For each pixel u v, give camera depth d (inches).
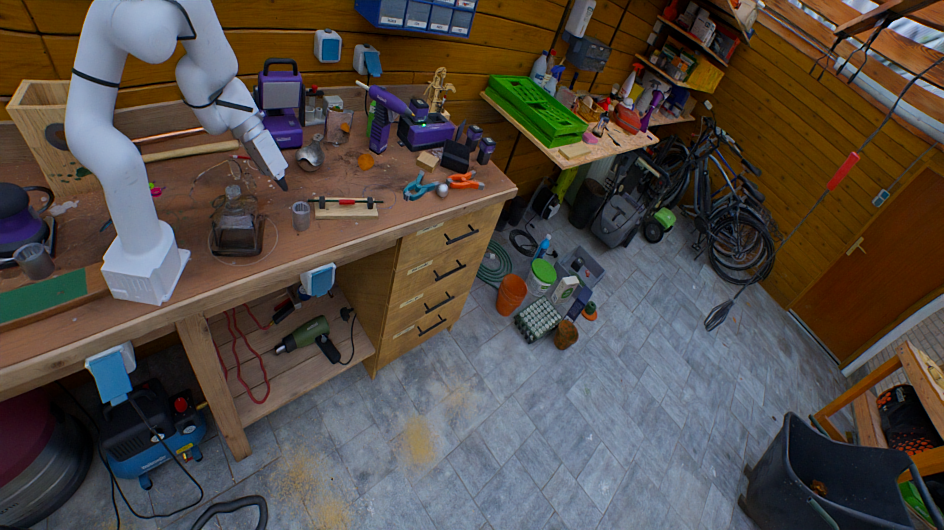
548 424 71.66
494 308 87.48
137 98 31.73
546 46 78.36
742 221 133.67
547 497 61.51
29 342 18.44
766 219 128.05
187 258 27.49
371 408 61.04
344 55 47.43
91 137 18.16
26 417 29.07
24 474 29.02
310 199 36.14
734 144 141.33
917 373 71.70
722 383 100.70
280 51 40.85
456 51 61.39
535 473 63.82
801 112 132.38
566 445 69.85
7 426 27.62
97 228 25.53
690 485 72.98
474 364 74.90
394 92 56.54
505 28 66.11
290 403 56.22
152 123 33.70
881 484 58.15
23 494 29.63
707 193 141.05
